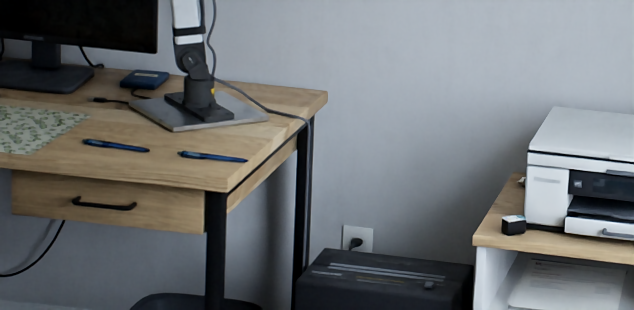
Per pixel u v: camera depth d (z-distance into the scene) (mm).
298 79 4269
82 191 3652
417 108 4241
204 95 3947
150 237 4414
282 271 4382
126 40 4099
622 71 4147
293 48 4254
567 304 3905
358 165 4294
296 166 4218
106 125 3859
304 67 4260
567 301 3922
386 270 4026
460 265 4088
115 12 4088
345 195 4316
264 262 4384
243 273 4399
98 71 4257
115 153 3682
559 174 3789
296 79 4270
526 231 3817
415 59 4215
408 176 4281
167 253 4417
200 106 3946
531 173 3797
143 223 3648
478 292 3811
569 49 4155
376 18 4208
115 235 4426
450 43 4194
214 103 3970
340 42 4234
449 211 4285
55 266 4468
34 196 3670
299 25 4239
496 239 3767
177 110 3957
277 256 4376
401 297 3905
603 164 3769
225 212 3644
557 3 4135
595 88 4166
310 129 4010
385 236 4323
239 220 4370
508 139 4224
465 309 4049
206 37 4280
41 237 4456
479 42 4183
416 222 4304
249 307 4178
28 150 3662
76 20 4106
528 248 3761
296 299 3943
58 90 4054
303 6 4228
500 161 4239
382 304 3915
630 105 4162
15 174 3665
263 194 4346
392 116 4254
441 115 4236
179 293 4205
